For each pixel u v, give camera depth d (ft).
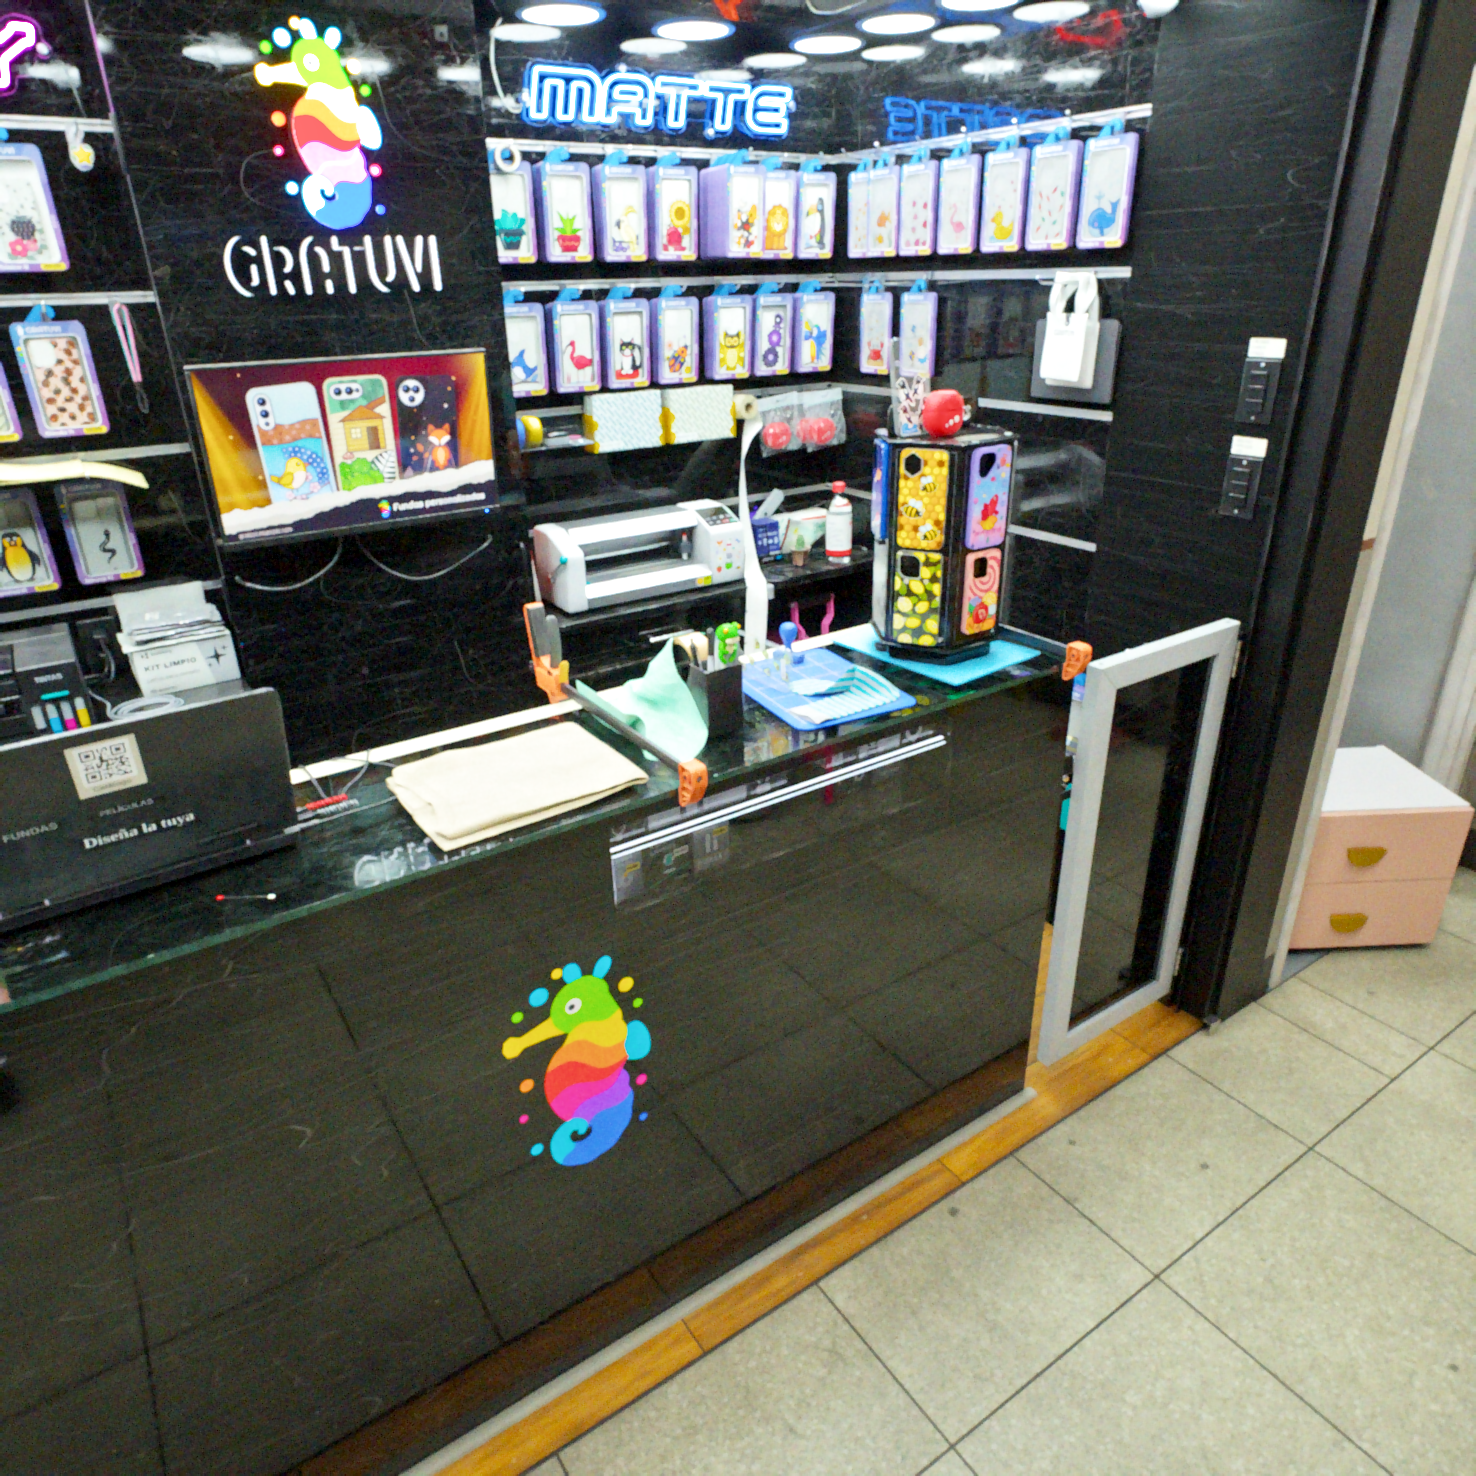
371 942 3.925
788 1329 5.632
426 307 6.815
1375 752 8.966
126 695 6.718
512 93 7.305
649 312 8.393
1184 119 6.316
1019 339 7.751
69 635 6.364
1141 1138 6.805
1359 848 8.104
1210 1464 4.950
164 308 6.007
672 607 8.367
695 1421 5.191
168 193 5.836
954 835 5.778
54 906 3.638
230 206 6.022
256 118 5.951
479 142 6.661
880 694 5.312
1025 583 8.300
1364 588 6.816
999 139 7.263
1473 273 7.813
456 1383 4.994
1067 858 6.552
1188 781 7.044
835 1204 6.356
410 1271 4.589
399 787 4.474
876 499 5.646
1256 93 5.936
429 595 7.486
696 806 4.750
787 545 9.477
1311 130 5.746
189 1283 3.975
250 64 5.850
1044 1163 6.633
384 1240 4.446
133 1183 3.708
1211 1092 7.168
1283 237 6.009
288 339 6.422
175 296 6.017
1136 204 6.711
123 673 7.104
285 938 3.722
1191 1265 5.935
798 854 5.106
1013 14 7.111
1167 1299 5.744
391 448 6.730
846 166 8.800
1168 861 7.266
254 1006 3.743
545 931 4.378
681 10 7.104
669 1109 5.200
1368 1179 6.460
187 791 3.684
